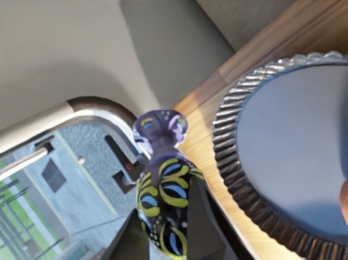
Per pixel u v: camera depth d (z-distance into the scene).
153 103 0.510
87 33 0.491
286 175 0.377
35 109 0.404
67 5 0.491
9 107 0.388
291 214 0.403
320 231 0.384
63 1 0.490
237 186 0.427
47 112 0.406
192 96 0.422
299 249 0.395
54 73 0.437
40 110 0.407
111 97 0.472
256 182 0.418
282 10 0.482
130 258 0.148
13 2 0.443
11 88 0.397
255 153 0.393
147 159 0.490
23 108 0.396
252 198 0.429
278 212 0.418
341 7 0.253
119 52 0.511
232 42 0.583
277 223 0.418
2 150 0.388
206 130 0.436
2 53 0.408
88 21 0.501
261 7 0.499
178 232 0.136
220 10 0.550
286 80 0.316
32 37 0.439
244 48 0.332
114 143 0.444
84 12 0.504
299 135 0.337
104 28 0.513
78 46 0.474
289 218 0.409
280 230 0.411
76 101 0.433
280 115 0.341
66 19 0.480
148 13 0.582
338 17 0.258
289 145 0.352
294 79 0.309
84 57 0.472
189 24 0.634
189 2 0.661
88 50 0.481
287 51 0.301
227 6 0.532
